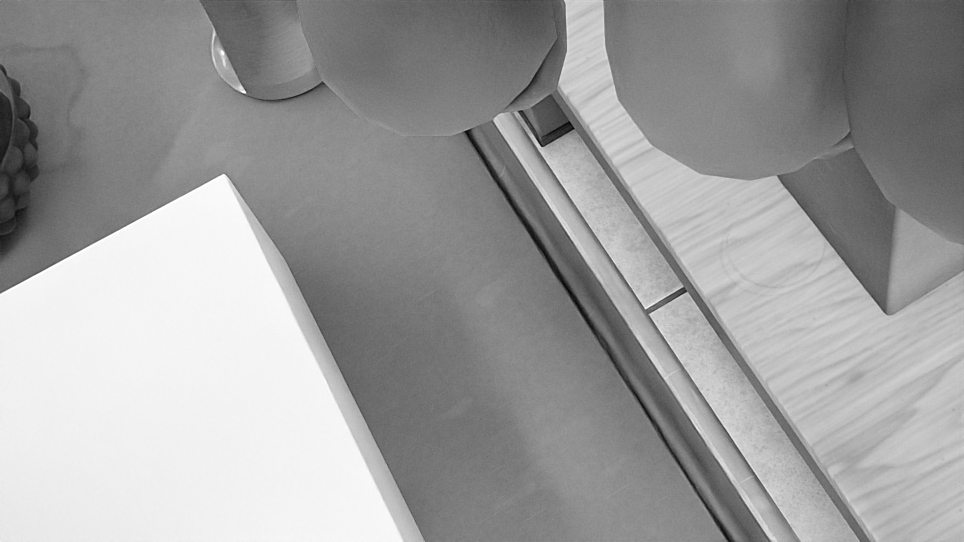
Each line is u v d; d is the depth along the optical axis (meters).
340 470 0.350
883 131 0.074
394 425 0.406
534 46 0.100
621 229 1.315
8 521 0.360
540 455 0.396
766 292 1.052
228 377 0.365
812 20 0.087
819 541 1.178
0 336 0.380
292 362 0.363
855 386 1.014
